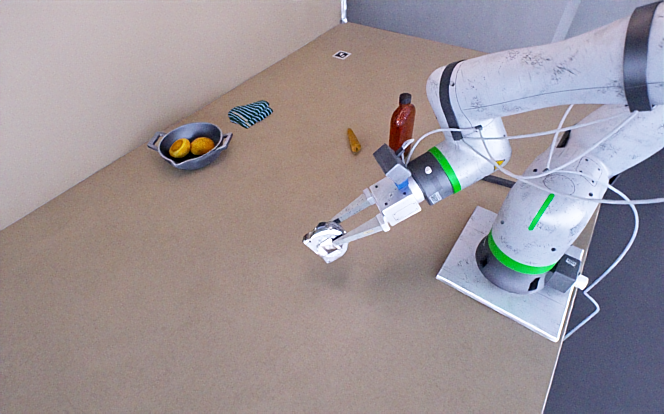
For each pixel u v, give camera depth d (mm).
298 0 1492
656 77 377
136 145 1160
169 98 1188
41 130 925
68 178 1028
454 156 642
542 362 644
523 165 1003
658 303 1489
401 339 686
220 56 1286
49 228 935
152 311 755
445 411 599
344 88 1349
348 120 1202
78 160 1030
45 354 703
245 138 1163
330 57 1536
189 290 785
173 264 835
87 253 871
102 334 726
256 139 1156
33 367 687
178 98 1216
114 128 1078
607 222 1792
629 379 1299
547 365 640
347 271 797
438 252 818
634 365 1331
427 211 905
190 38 1162
